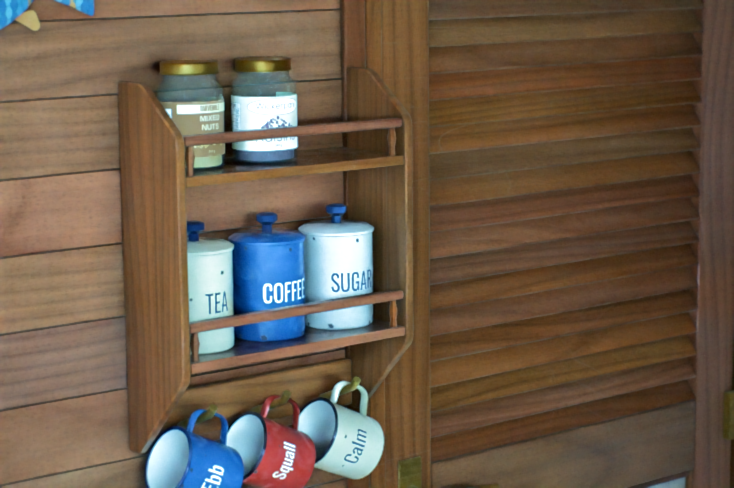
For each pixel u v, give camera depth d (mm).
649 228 2714
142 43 2109
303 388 2298
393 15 2337
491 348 2520
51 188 2059
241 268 2158
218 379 2235
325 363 2320
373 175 2265
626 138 2657
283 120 2130
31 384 2075
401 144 2213
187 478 2100
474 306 2513
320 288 2221
